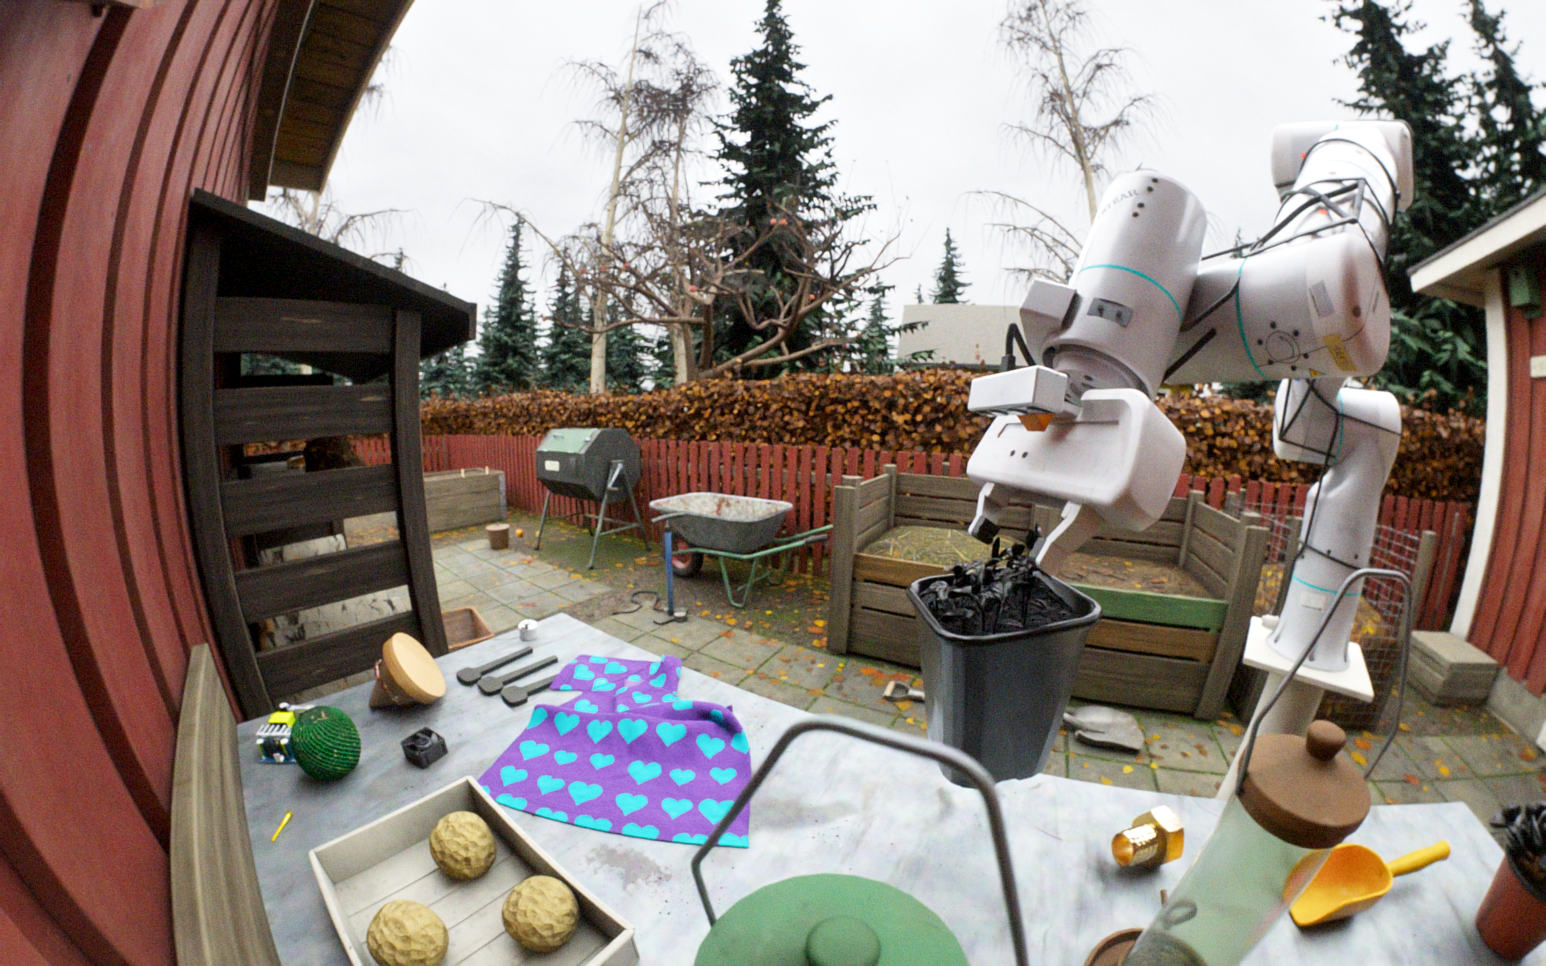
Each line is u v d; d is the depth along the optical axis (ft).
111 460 0.546
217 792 0.593
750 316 12.996
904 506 9.204
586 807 1.185
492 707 1.643
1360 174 0.442
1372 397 0.999
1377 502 1.007
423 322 2.683
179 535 1.189
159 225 0.720
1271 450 6.798
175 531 1.076
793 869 1.004
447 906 0.735
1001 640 0.808
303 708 1.223
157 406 0.930
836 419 12.649
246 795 0.802
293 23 1.275
